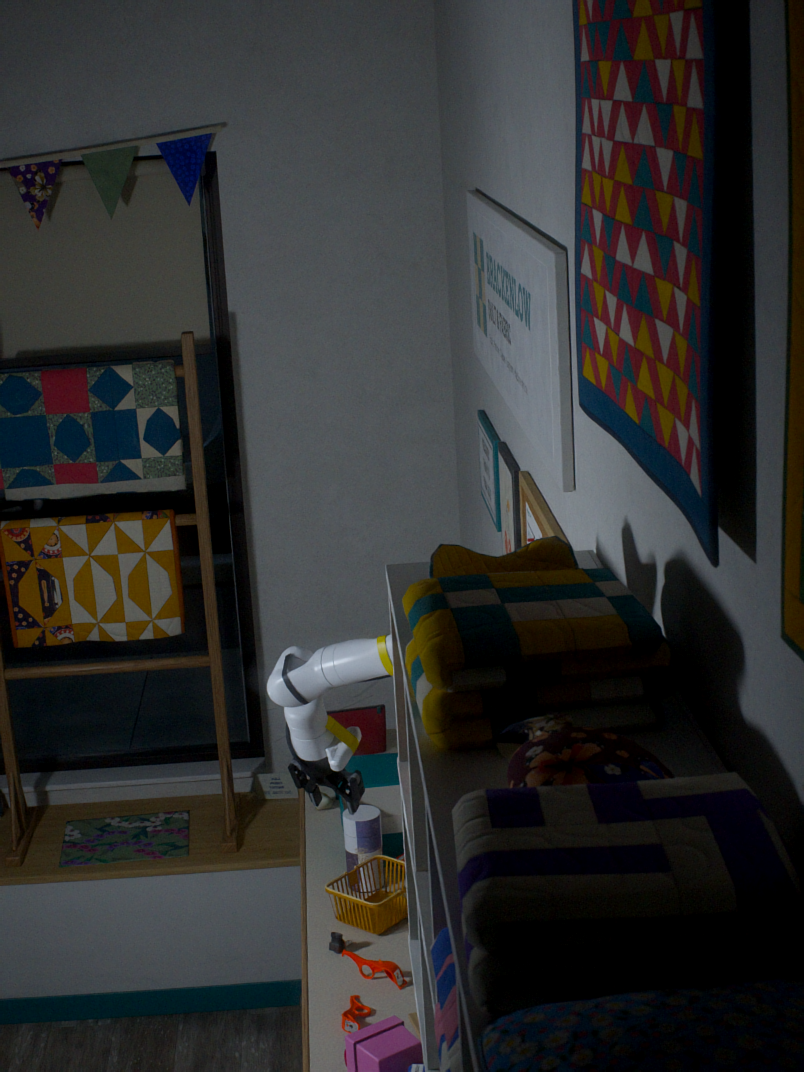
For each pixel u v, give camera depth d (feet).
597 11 6.191
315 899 10.929
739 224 4.798
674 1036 3.432
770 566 4.728
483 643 5.570
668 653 5.679
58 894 14.831
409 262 15.213
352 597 15.955
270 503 15.673
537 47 8.548
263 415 15.464
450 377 15.501
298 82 14.748
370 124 14.884
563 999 3.997
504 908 3.941
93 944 14.977
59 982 15.050
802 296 4.005
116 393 14.419
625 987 4.004
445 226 15.087
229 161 14.875
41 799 16.240
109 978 15.073
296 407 15.467
